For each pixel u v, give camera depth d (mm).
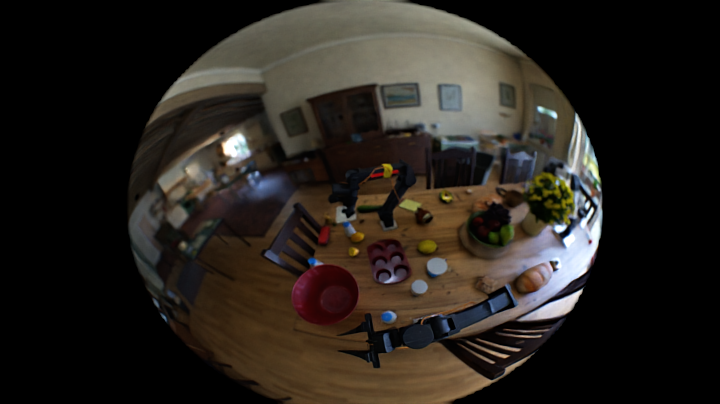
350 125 2163
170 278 1385
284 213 2537
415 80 1718
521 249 543
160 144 815
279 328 983
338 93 1760
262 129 4571
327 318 482
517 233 625
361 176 604
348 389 449
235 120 3444
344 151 2359
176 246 1720
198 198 4663
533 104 1179
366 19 589
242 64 923
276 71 1552
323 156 2630
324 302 583
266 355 695
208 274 1568
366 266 715
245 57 769
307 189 3094
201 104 822
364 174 604
